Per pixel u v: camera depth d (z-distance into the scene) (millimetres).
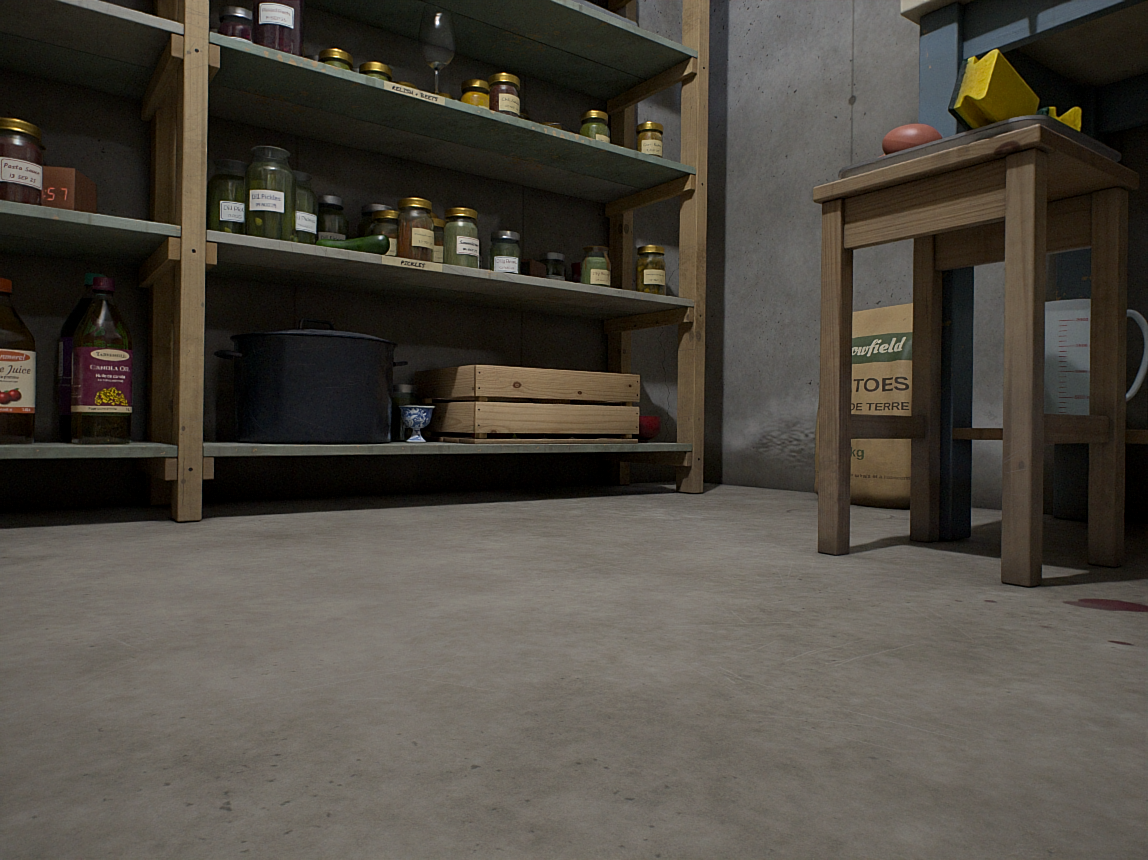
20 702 484
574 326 2268
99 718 460
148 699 493
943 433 1244
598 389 1884
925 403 1222
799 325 2182
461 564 979
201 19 1348
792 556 1074
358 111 1651
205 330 1697
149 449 1307
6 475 1495
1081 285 1540
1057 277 1575
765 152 2287
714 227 2447
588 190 2185
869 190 1050
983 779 396
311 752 417
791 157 2211
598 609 749
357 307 1893
